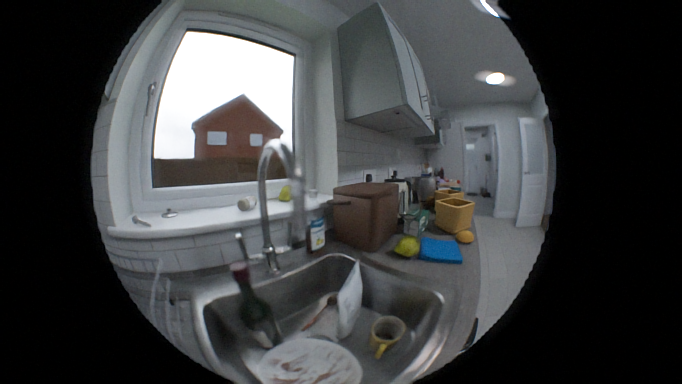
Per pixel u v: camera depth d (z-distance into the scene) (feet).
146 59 0.627
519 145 4.072
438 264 0.997
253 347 0.574
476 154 12.531
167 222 0.906
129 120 0.707
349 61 2.227
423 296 0.753
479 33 1.584
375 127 2.842
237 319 0.726
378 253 1.404
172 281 0.628
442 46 3.090
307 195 2.448
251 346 0.579
